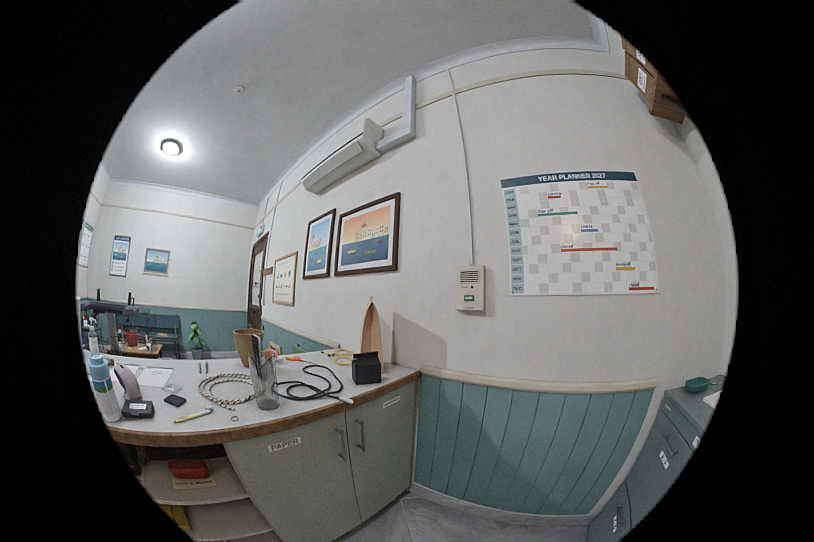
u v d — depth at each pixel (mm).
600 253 527
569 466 453
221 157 1646
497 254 782
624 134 369
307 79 995
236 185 2434
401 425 831
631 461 250
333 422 548
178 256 2062
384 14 459
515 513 511
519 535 373
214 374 514
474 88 835
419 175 1035
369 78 1110
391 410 780
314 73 948
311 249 1627
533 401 628
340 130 1667
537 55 535
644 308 399
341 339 1311
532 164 686
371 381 740
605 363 483
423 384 925
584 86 424
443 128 959
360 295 1225
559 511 370
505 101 732
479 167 835
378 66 983
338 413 568
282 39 478
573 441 483
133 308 421
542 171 662
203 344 2439
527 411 634
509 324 734
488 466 674
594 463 381
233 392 448
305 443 453
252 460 305
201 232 2432
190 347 2197
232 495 211
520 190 721
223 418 305
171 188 1673
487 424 722
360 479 595
